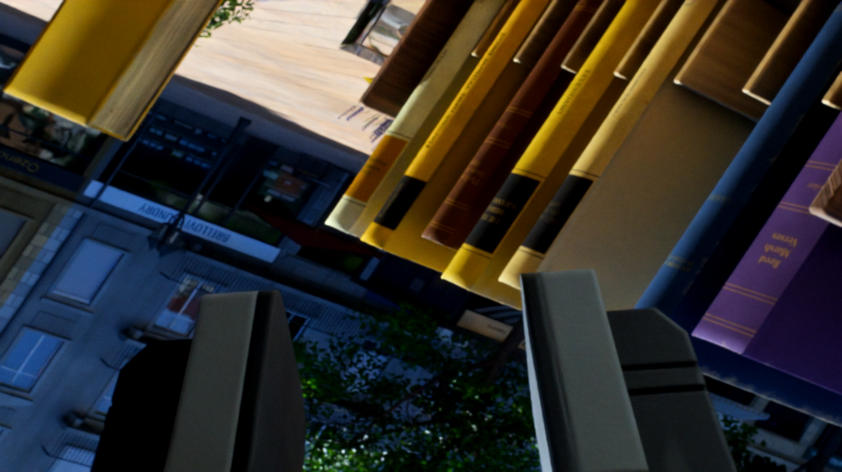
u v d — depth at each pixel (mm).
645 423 126
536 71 850
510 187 799
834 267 597
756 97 682
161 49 996
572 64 824
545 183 789
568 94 803
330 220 945
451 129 888
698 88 730
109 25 1022
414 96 946
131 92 995
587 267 747
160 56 997
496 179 842
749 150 654
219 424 124
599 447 118
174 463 120
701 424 126
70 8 1073
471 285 787
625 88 793
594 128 791
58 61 1048
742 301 605
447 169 888
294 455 145
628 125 739
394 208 889
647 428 126
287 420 143
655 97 739
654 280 659
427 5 965
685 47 738
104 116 991
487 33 922
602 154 741
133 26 998
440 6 966
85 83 1007
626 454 117
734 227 645
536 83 845
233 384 130
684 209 761
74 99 1007
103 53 1009
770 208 648
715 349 655
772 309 591
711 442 123
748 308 600
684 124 748
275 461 132
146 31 983
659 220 757
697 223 655
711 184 763
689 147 753
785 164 646
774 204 649
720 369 659
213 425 124
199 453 121
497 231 790
